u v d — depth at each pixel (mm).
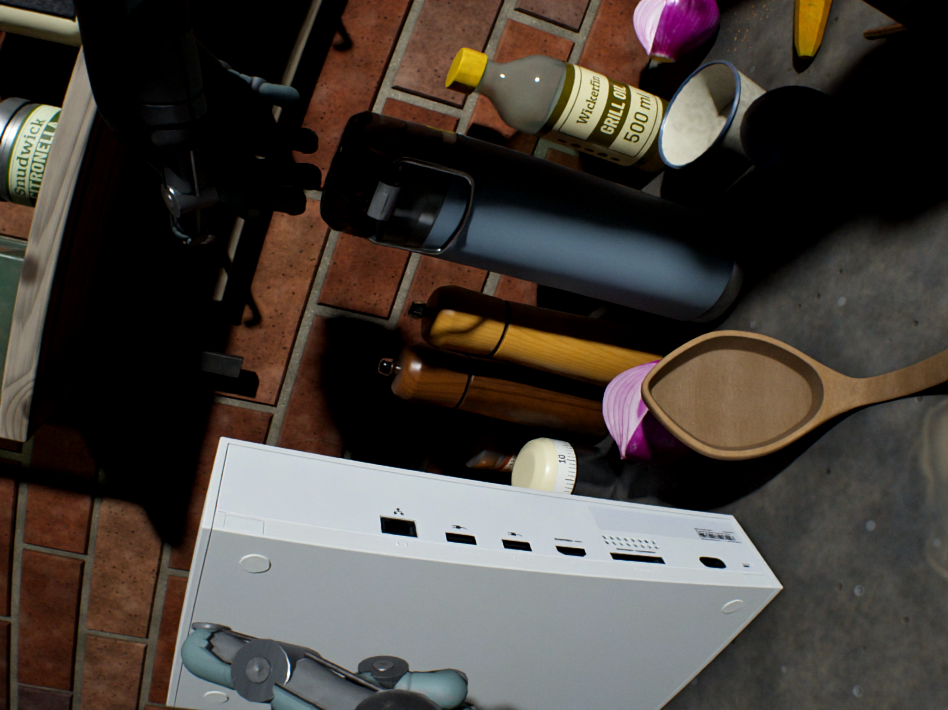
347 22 553
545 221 378
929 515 268
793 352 339
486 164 368
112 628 677
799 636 313
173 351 575
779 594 335
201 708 311
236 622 277
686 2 496
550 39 600
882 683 260
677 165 466
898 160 331
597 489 503
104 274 530
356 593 277
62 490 618
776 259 410
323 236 608
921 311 301
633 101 527
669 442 396
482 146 376
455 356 505
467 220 369
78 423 603
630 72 625
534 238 381
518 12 588
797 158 352
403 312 648
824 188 382
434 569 276
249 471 283
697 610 327
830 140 344
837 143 346
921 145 318
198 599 266
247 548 254
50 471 610
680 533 349
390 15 559
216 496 262
